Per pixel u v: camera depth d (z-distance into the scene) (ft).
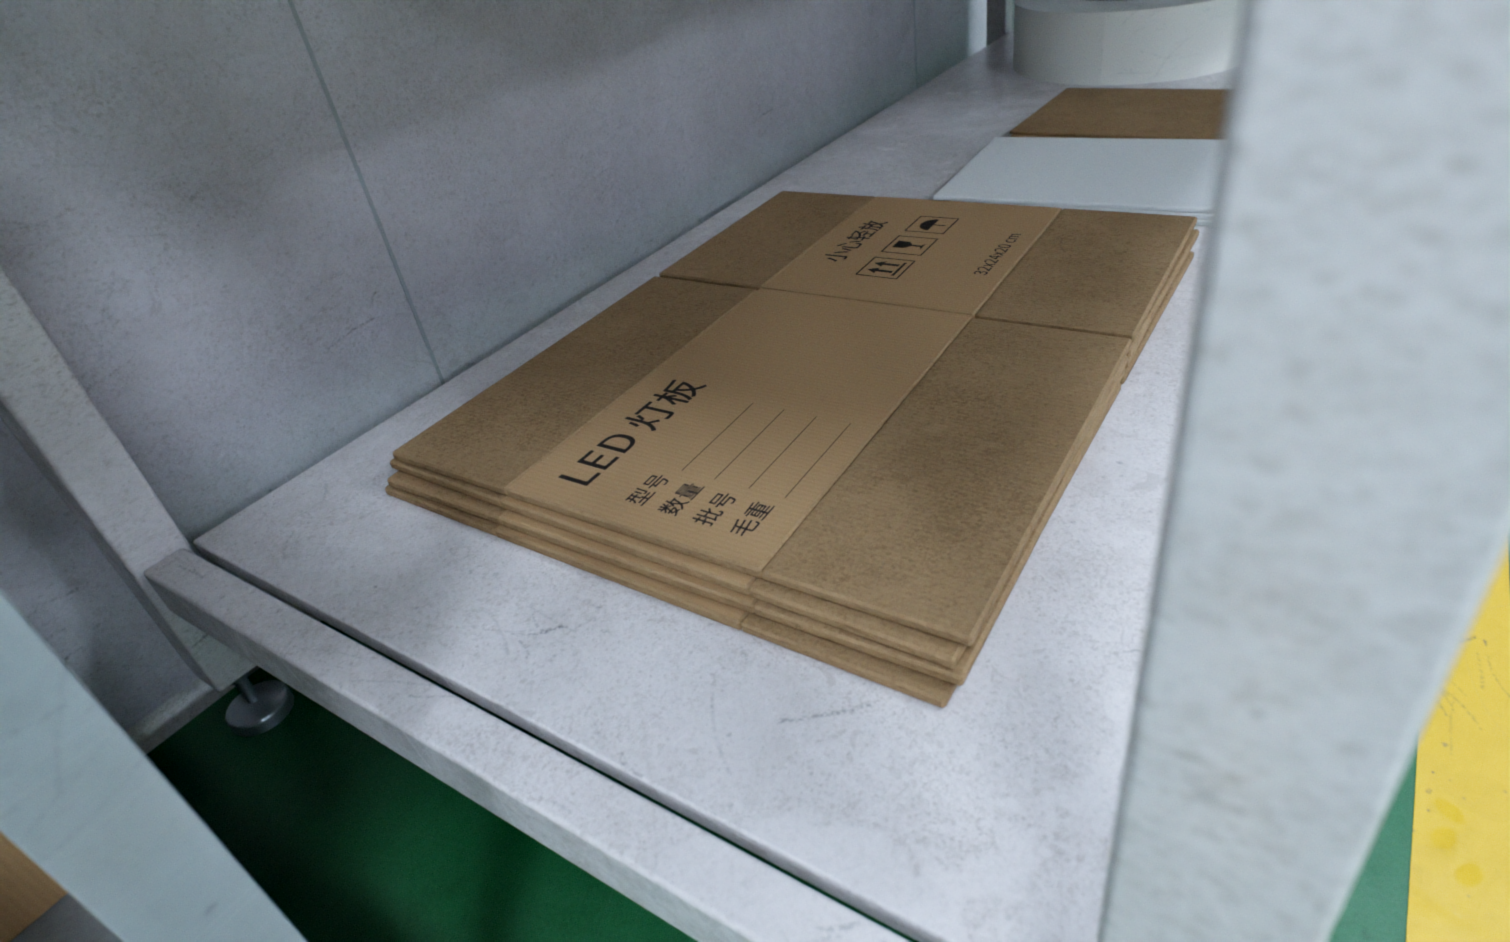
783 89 4.202
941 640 1.399
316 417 2.573
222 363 2.319
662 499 1.768
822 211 3.039
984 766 1.290
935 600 1.437
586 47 3.128
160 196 2.116
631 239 3.538
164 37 2.053
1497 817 1.710
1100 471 1.821
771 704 1.436
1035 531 1.620
